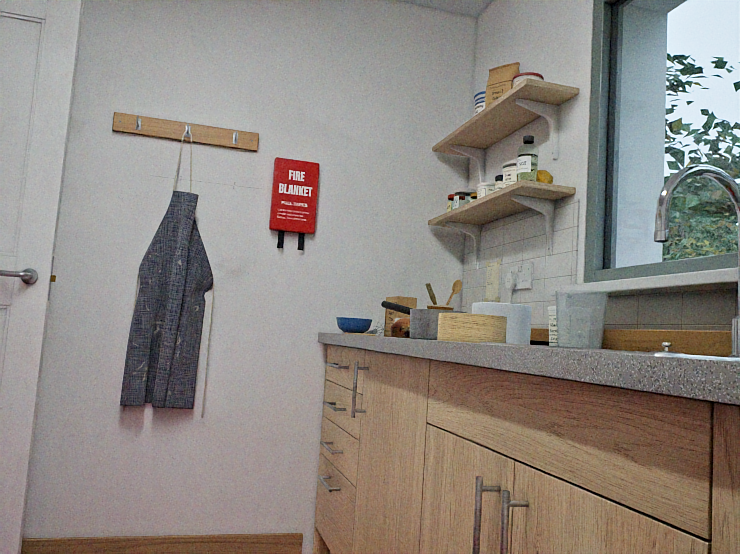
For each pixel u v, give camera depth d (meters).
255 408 2.407
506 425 1.054
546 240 2.054
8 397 2.007
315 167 2.499
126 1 2.385
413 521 1.424
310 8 2.583
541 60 2.205
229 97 2.466
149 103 2.381
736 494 0.609
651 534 0.712
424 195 2.662
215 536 2.317
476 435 1.158
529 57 2.292
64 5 2.139
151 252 2.289
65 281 2.257
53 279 2.088
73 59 2.134
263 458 2.402
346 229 2.557
